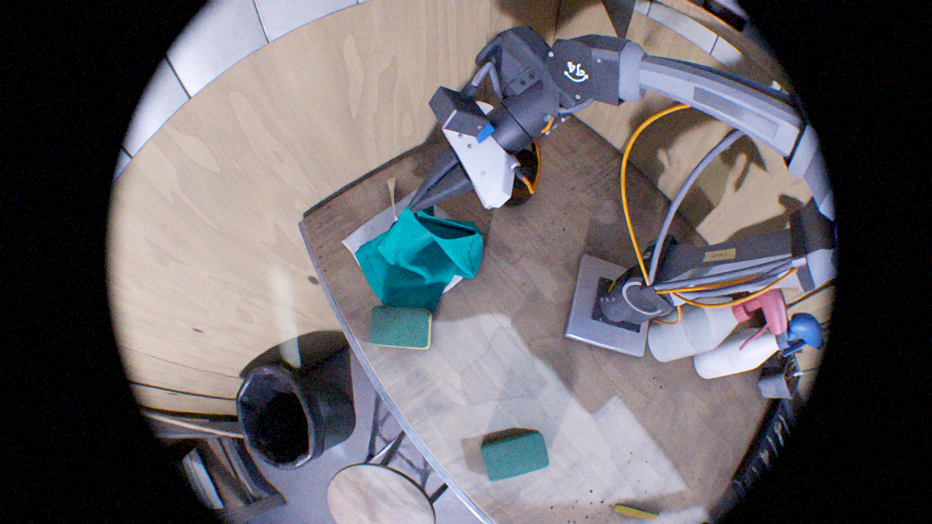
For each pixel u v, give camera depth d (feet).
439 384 1.299
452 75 1.659
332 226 1.694
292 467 1.939
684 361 1.294
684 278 0.815
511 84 0.818
